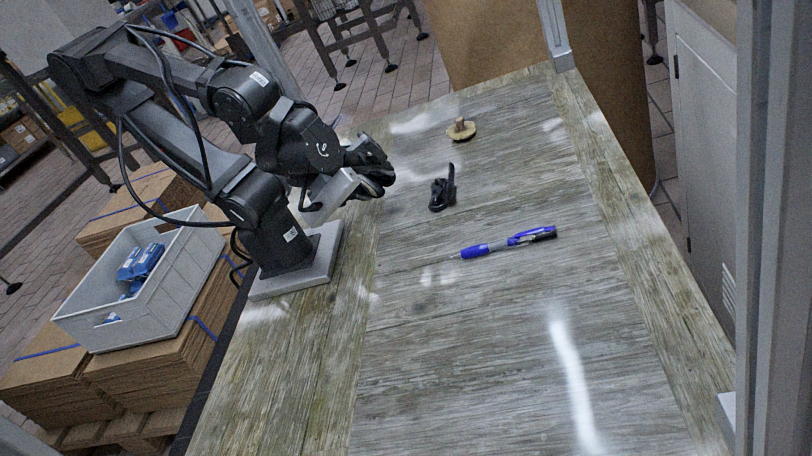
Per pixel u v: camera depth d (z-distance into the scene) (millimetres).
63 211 3905
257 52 1032
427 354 582
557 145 801
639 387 461
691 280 526
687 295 514
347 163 714
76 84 676
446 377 548
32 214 4160
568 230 648
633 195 653
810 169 181
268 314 753
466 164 860
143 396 1494
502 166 815
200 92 591
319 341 667
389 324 641
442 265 688
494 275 637
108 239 1926
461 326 594
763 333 249
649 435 427
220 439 603
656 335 494
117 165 4312
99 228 1933
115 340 1415
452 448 484
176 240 1475
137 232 1689
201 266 1544
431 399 534
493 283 627
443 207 781
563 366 505
